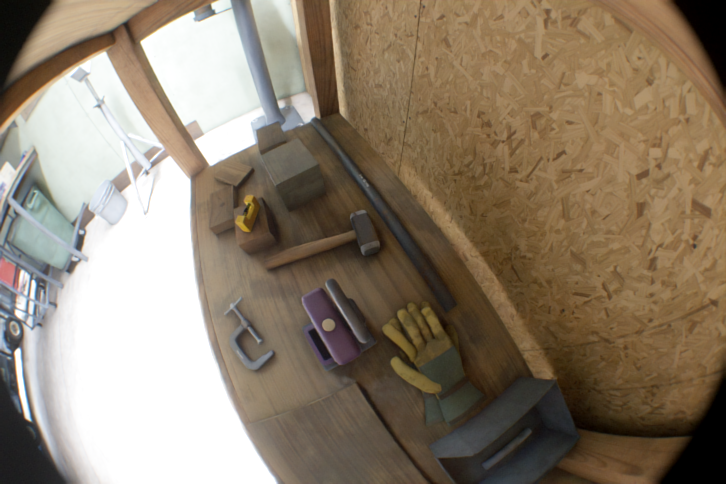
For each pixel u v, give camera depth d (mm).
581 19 82
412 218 583
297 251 510
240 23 560
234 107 1187
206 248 549
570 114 185
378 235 560
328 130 736
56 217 499
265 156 545
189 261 761
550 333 359
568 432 204
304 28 493
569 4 80
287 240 558
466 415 324
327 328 249
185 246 795
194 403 491
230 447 425
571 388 295
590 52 104
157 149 1034
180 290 699
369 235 510
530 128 261
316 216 591
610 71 95
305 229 572
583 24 85
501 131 318
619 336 179
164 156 1109
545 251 329
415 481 258
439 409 351
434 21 286
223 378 385
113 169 867
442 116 435
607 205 183
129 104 679
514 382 366
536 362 421
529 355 446
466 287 490
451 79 351
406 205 603
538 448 232
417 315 437
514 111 272
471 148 407
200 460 366
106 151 743
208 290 490
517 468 215
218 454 399
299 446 307
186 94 910
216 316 459
